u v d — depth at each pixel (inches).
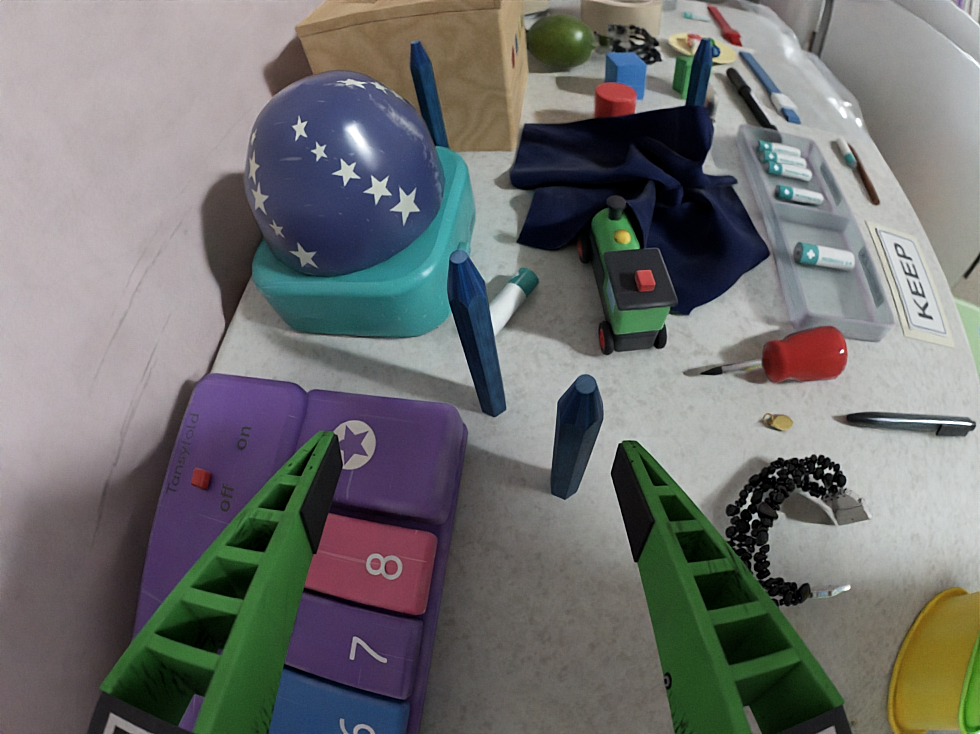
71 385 7.07
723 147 12.95
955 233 22.47
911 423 7.52
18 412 5.59
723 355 9.49
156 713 1.99
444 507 7.49
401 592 6.57
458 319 6.44
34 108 4.69
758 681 2.23
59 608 5.83
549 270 11.12
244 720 2.09
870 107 21.04
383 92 7.61
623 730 6.18
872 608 6.16
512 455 9.07
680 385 9.31
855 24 16.72
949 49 11.90
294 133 6.90
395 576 6.69
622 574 7.67
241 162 12.09
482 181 13.00
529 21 19.29
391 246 8.80
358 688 6.12
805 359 8.18
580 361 9.87
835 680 5.64
